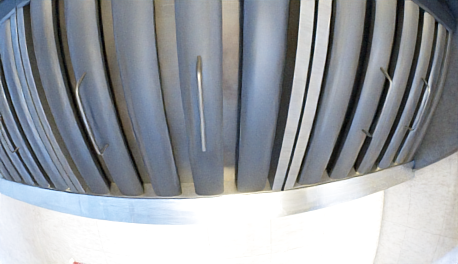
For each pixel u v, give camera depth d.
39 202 0.393
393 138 0.422
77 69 0.254
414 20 0.232
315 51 0.278
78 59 0.244
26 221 0.539
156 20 0.268
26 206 0.552
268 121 0.346
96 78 0.269
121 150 0.355
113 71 0.304
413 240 0.431
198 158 0.379
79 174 0.404
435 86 0.331
